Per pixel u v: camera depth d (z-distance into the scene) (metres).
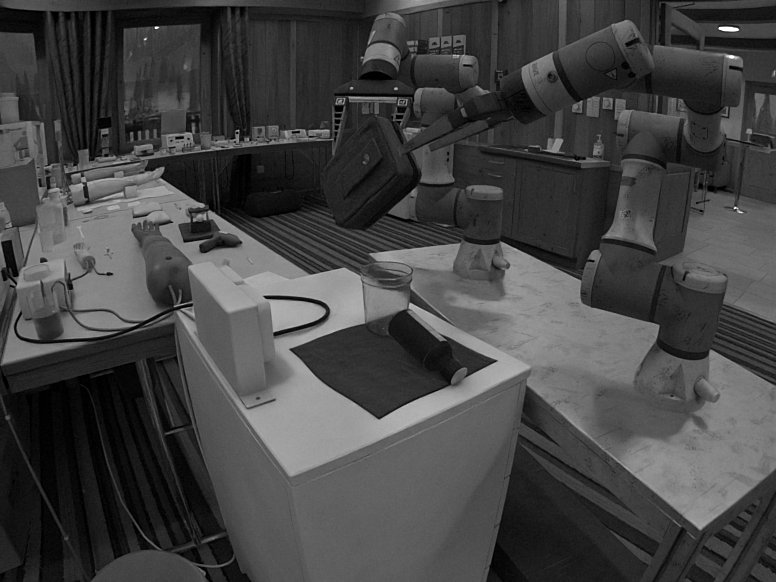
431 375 0.670
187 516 1.138
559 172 3.374
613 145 3.377
